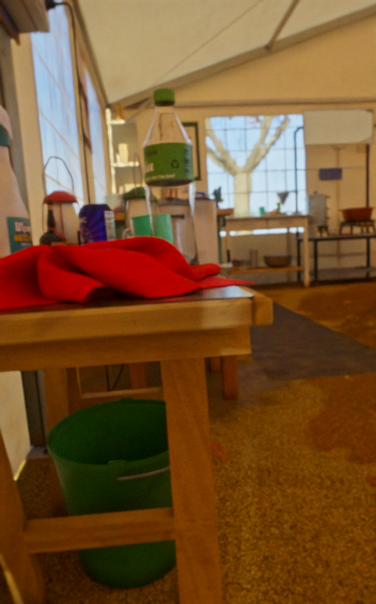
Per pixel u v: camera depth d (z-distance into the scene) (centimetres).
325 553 77.2
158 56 410.1
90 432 87.5
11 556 61.5
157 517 61.3
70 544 61.5
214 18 373.9
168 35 373.1
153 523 61.1
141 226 74.3
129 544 69.0
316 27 487.6
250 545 80.5
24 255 37.3
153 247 44.2
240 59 485.8
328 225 536.0
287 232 511.5
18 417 116.4
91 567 72.9
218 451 117.4
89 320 31.1
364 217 481.3
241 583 71.6
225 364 153.0
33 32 120.3
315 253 463.9
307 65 502.4
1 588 73.5
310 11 444.0
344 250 542.9
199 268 49.3
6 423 107.1
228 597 68.9
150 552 70.7
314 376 175.9
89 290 34.3
